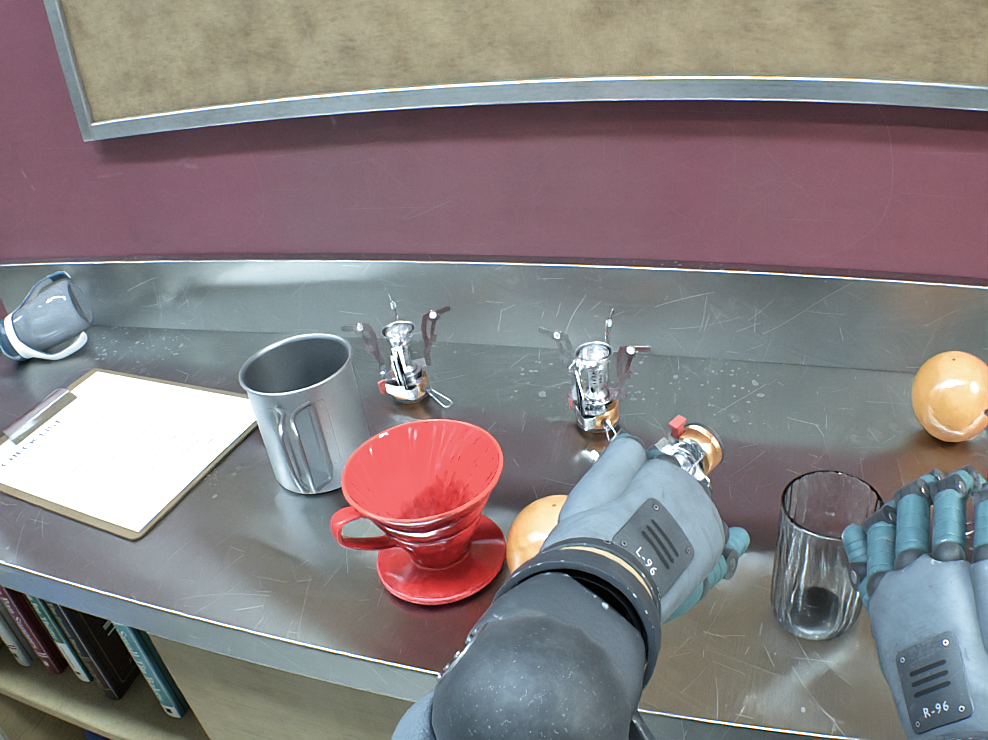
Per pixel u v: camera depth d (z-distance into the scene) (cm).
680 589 35.0
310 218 91.4
